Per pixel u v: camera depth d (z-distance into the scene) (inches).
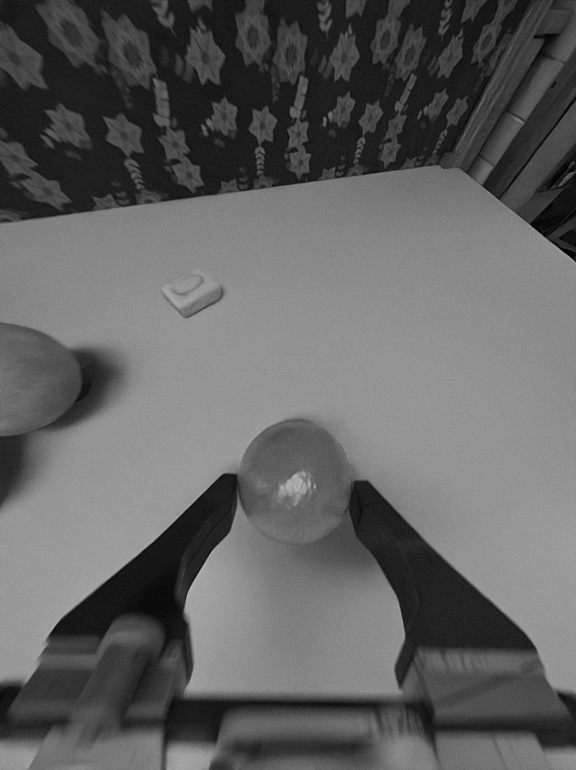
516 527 7.57
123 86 9.50
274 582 6.49
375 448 8.29
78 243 11.32
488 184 30.64
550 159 25.25
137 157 11.34
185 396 8.53
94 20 8.14
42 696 2.49
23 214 11.49
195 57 9.57
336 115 12.92
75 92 9.19
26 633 5.70
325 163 14.74
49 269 10.50
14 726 2.43
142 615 3.10
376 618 6.34
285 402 8.74
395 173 16.68
